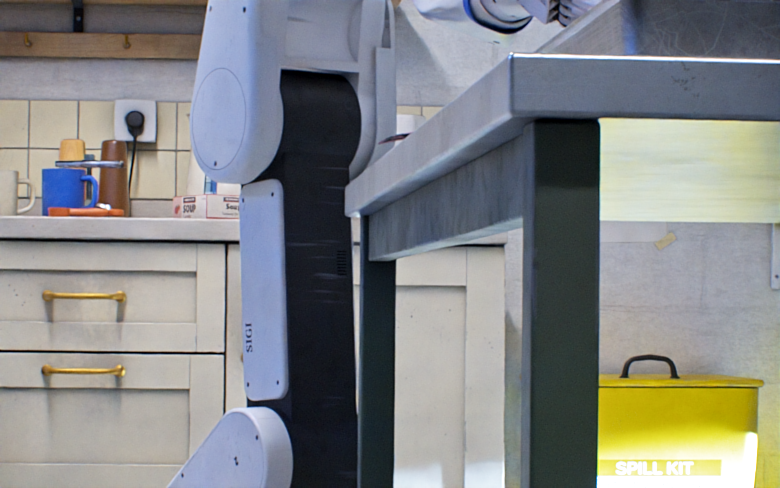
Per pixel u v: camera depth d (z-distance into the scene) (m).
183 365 3.930
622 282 4.609
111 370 3.880
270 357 2.726
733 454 4.246
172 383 3.927
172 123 4.531
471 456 3.969
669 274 4.618
